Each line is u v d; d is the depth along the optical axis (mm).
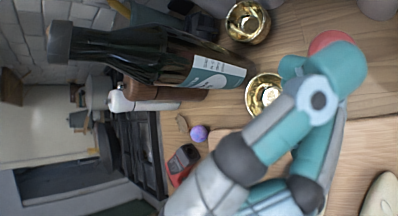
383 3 92
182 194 70
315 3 180
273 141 58
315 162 57
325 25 176
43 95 969
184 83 166
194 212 61
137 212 2196
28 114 871
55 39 77
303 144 68
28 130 862
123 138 648
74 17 347
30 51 444
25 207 1290
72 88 957
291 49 217
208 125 340
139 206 2378
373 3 104
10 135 747
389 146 112
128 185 2568
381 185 98
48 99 1000
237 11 234
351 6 145
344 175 151
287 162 208
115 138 674
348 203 142
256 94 232
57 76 854
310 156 60
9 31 278
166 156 455
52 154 987
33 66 590
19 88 738
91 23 400
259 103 232
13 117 776
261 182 69
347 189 146
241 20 245
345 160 152
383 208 86
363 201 128
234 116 295
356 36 148
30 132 873
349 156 149
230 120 302
